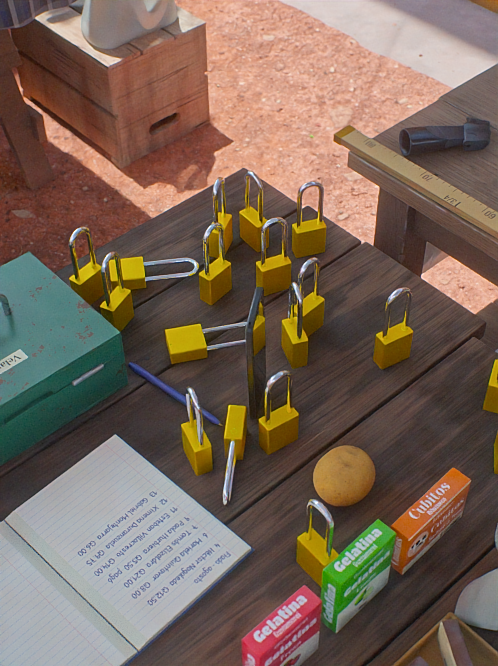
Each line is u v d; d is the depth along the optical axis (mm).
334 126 2690
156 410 1125
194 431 1051
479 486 1051
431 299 1242
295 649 881
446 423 1109
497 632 937
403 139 1348
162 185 2531
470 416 1115
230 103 2775
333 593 893
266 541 1008
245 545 997
